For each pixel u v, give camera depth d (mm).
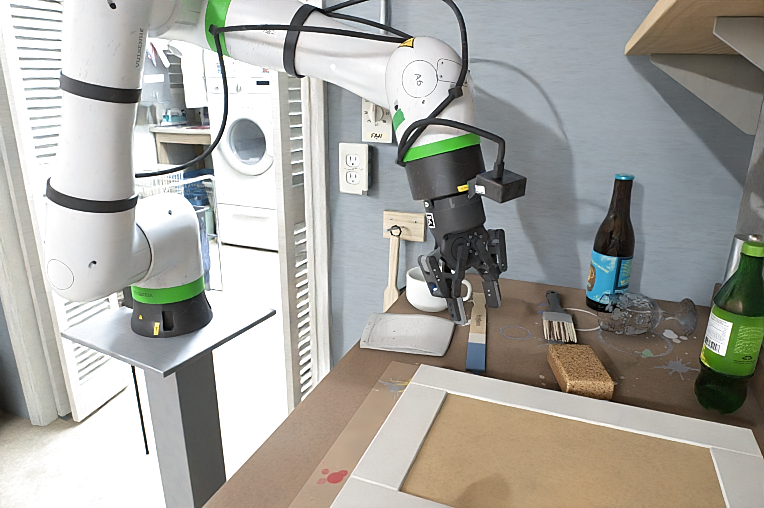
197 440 1095
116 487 1751
